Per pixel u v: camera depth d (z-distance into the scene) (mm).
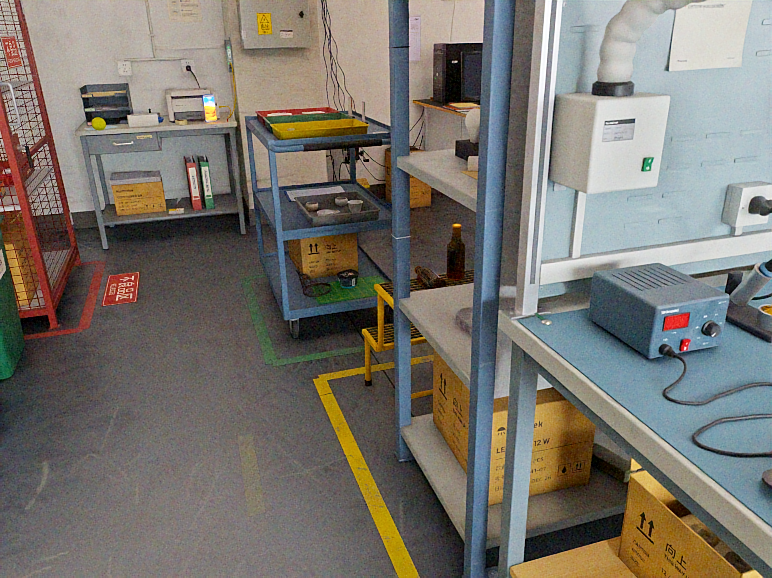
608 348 1018
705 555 1120
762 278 1046
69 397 2395
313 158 4415
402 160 1585
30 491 1910
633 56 954
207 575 1597
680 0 866
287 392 2388
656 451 801
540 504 1618
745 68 1113
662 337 959
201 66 4336
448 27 4750
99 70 4163
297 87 4211
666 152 1128
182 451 2069
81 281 3515
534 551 1644
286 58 4124
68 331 2925
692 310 957
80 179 4365
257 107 4180
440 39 4764
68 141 4258
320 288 2952
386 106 4824
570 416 1578
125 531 1746
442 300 1760
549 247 1126
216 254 3890
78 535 1737
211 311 3098
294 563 1625
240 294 3290
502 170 1149
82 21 4038
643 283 1019
